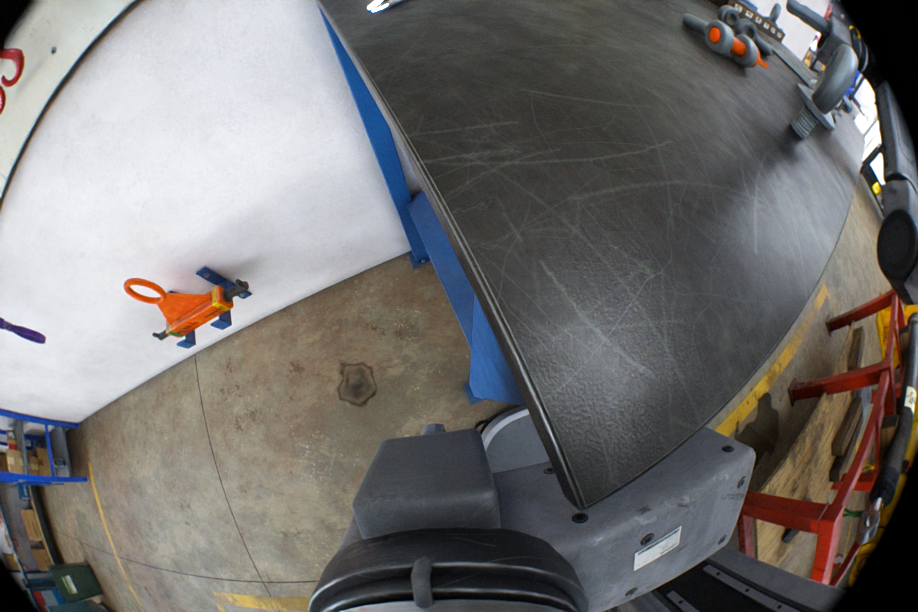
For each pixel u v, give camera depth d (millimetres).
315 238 767
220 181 469
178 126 322
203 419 919
